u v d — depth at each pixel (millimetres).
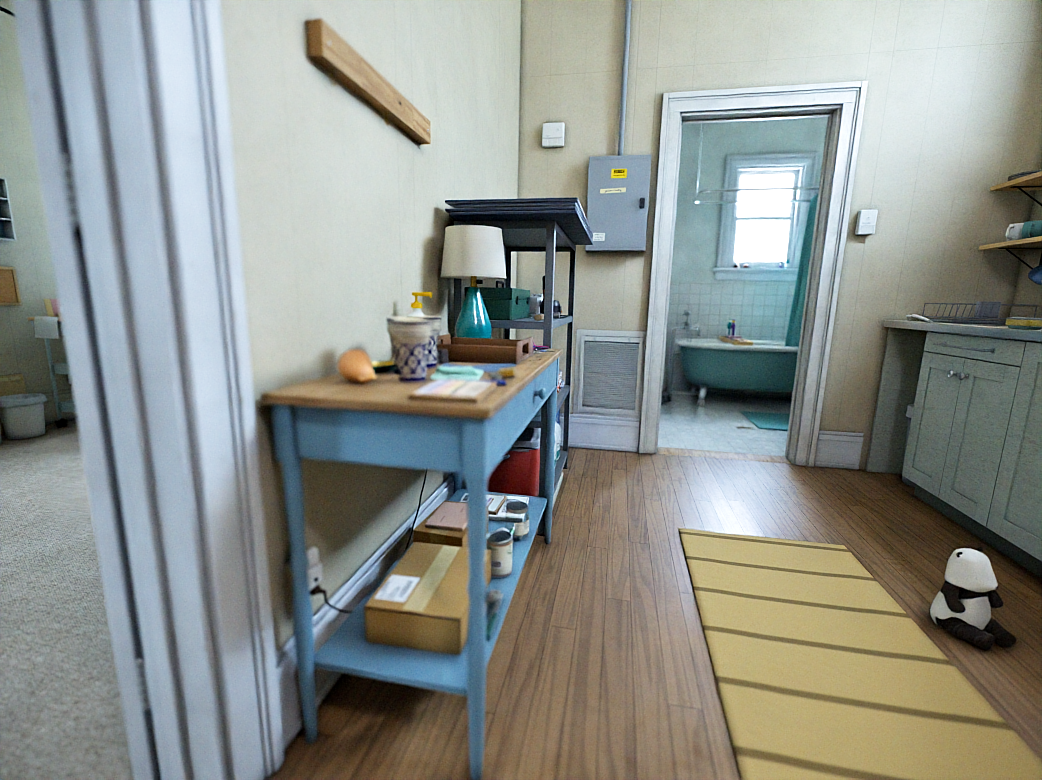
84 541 1925
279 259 979
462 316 1754
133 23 669
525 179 3054
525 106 2976
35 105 717
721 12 2684
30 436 3252
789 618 1532
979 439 2052
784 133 4729
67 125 718
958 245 2658
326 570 1207
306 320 1074
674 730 1128
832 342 2870
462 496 1942
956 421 2185
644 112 2850
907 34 2536
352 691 1221
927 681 1282
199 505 818
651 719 1157
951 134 2575
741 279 5024
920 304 2745
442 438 880
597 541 2009
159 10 684
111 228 722
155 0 678
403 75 1459
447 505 1590
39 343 3519
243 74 862
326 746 1071
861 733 1125
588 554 1904
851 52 2598
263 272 937
